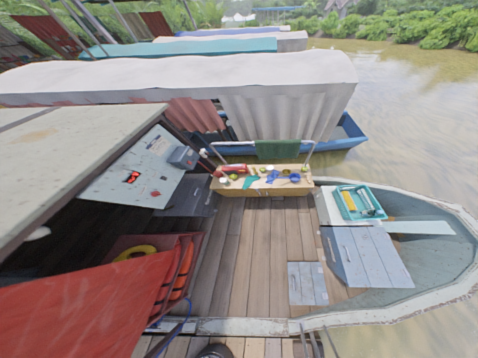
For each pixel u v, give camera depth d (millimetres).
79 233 1451
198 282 1143
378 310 858
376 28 12967
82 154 510
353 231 996
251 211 1548
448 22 8718
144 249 883
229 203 1626
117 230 1458
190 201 1241
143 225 1485
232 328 966
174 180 884
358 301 991
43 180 429
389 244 933
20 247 1379
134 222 1512
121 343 558
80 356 446
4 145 569
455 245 886
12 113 788
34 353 365
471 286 736
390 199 1292
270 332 948
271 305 1037
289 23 19965
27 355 355
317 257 1232
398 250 1245
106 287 518
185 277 1088
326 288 1090
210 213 1459
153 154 740
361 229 1004
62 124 676
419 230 1043
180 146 913
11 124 692
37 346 369
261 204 1602
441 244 961
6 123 705
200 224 1475
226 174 1269
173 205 1216
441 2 14209
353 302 994
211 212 1481
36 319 369
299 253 1258
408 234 1218
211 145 986
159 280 744
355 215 1072
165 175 815
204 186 1352
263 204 1601
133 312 609
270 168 1332
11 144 572
